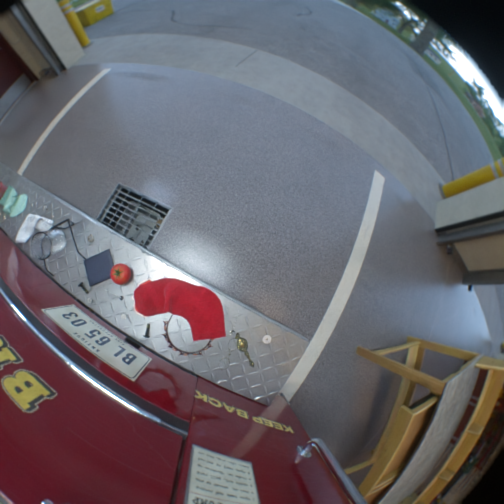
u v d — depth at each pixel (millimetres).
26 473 72
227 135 1114
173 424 305
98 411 239
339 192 1100
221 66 1145
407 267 1083
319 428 1046
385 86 1160
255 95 1129
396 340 1064
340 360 1064
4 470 53
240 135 1114
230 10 1220
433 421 341
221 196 1099
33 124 1140
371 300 1076
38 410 164
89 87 1148
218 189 1101
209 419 371
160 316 560
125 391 326
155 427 275
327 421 1047
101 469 145
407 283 1078
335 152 1111
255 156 1108
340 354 1065
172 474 191
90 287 563
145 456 204
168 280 561
